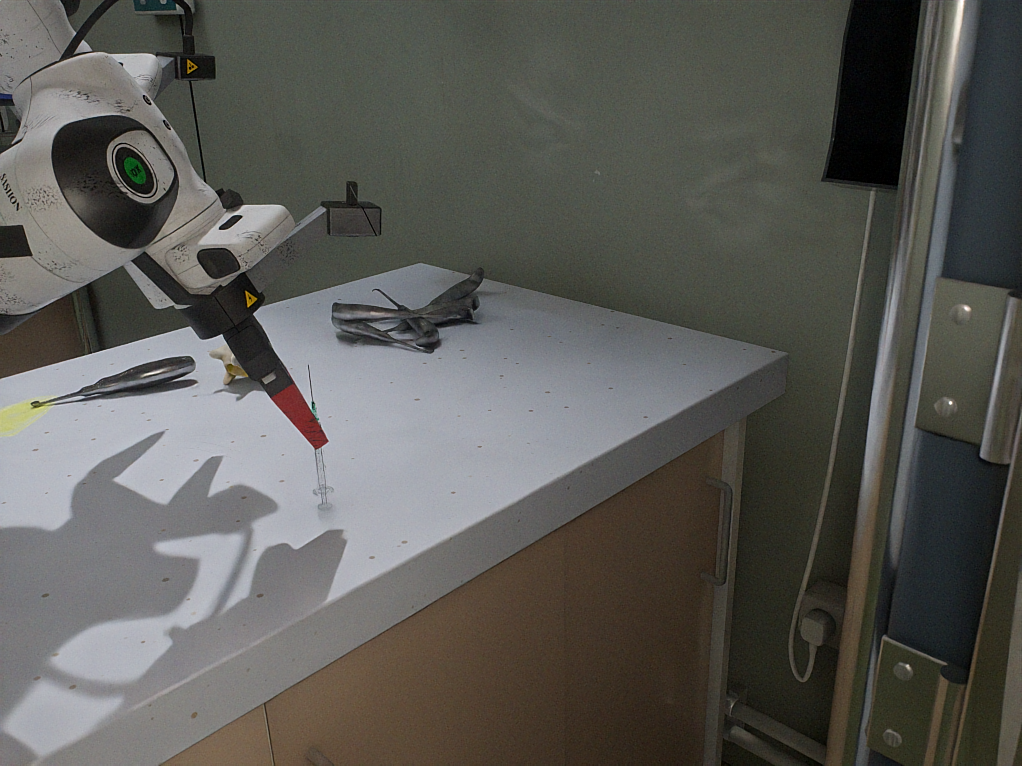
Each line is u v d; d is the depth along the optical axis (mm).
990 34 268
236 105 1961
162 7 1964
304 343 1232
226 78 1958
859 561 506
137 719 605
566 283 1461
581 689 1086
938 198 422
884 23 911
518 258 1518
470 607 875
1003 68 267
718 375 1088
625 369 1114
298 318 1329
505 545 837
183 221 682
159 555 767
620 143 1312
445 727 892
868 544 497
